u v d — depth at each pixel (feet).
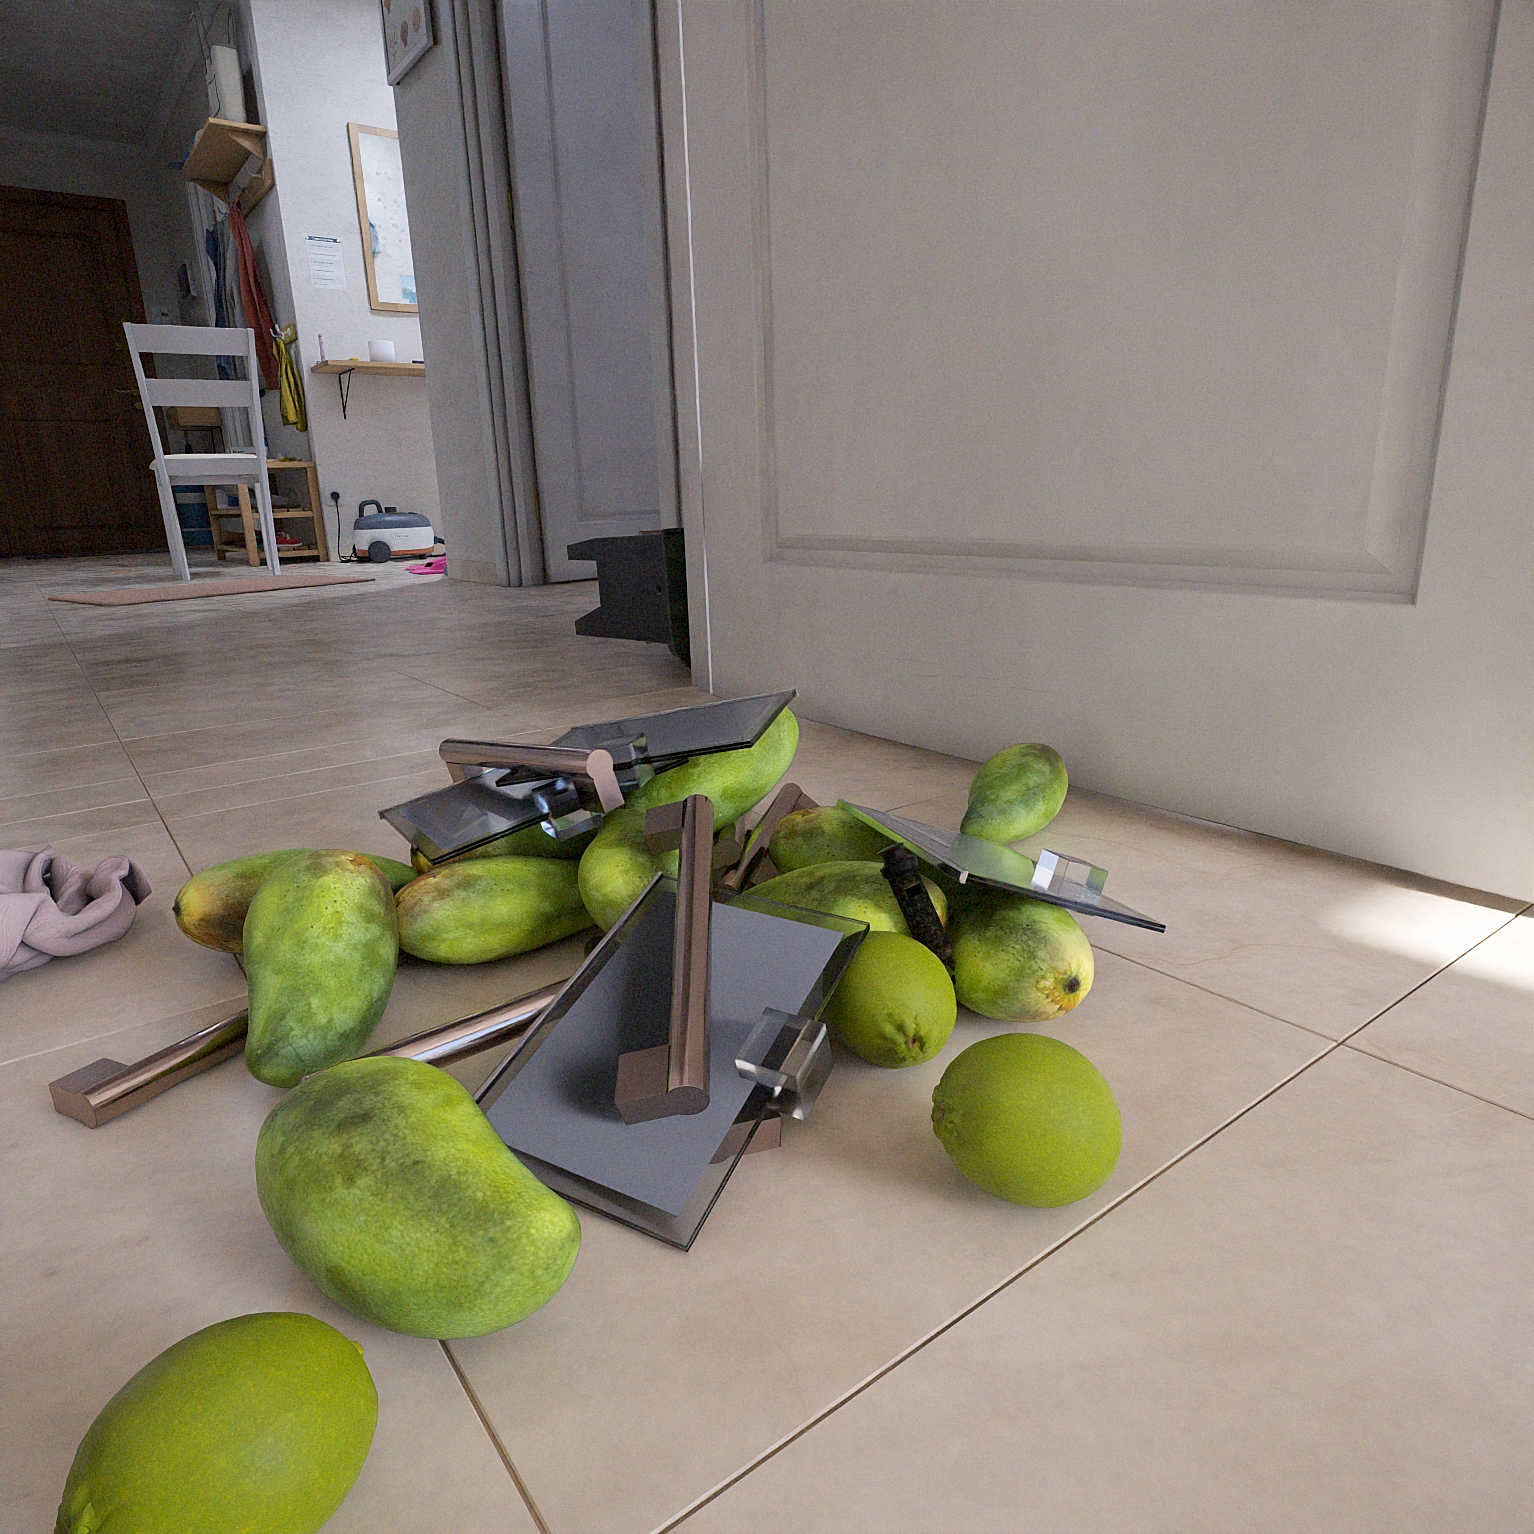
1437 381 1.954
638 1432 0.947
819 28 3.051
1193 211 2.248
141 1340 1.071
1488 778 1.982
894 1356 1.021
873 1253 1.159
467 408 10.069
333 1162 1.066
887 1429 0.942
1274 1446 0.913
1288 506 2.200
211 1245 1.205
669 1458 0.921
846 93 3.011
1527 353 1.810
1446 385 1.920
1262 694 2.318
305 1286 1.137
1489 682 1.951
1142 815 2.634
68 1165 1.362
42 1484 0.915
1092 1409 0.955
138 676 5.362
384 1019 1.720
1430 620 2.013
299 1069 1.469
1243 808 2.407
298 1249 1.053
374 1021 1.601
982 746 3.045
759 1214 1.227
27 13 15.166
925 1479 0.893
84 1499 0.752
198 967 1.937
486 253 9.231
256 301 14.988
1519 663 1.906
